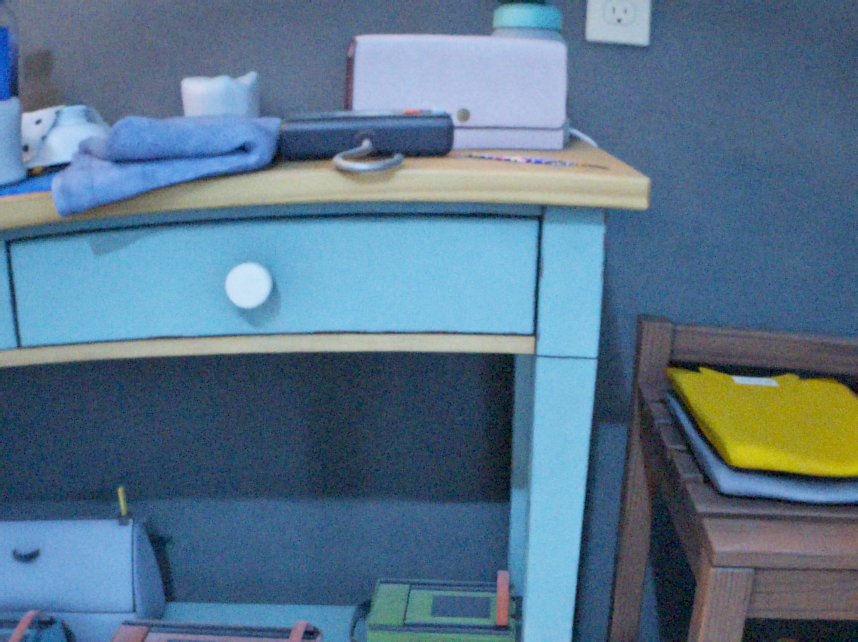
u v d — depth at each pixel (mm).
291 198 564
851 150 937
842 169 949
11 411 1071
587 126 927
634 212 981
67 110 662
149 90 875
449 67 662
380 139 609
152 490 1142
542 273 624
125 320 628
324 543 1193
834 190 964
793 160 946
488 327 646
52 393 1063
